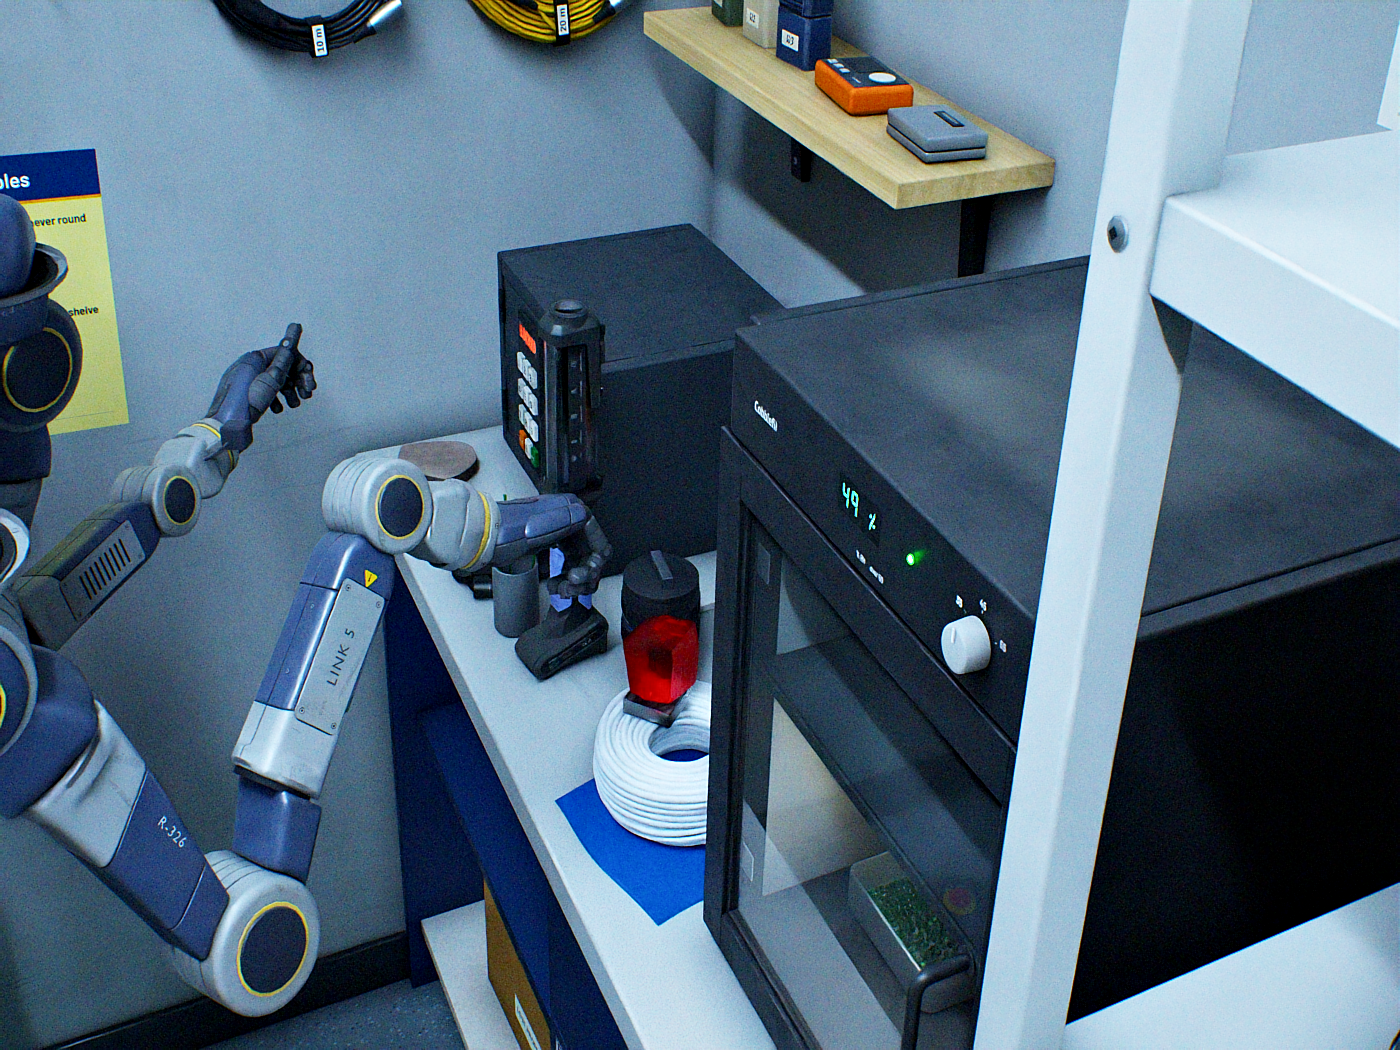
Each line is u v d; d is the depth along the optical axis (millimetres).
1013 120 1407
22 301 1216
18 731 937
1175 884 861
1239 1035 689
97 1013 2138
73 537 1455
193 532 1905
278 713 1113
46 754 952
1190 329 507
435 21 1778
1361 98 1044
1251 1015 699
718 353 1672
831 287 1777
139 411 1811
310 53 1699
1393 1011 704
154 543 1502
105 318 1748
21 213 1237
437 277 1911
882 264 1663
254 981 1085
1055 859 595
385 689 2130
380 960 2314
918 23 1523
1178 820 837
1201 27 456
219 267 1783
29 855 1988
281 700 1117
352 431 1945
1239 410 967
